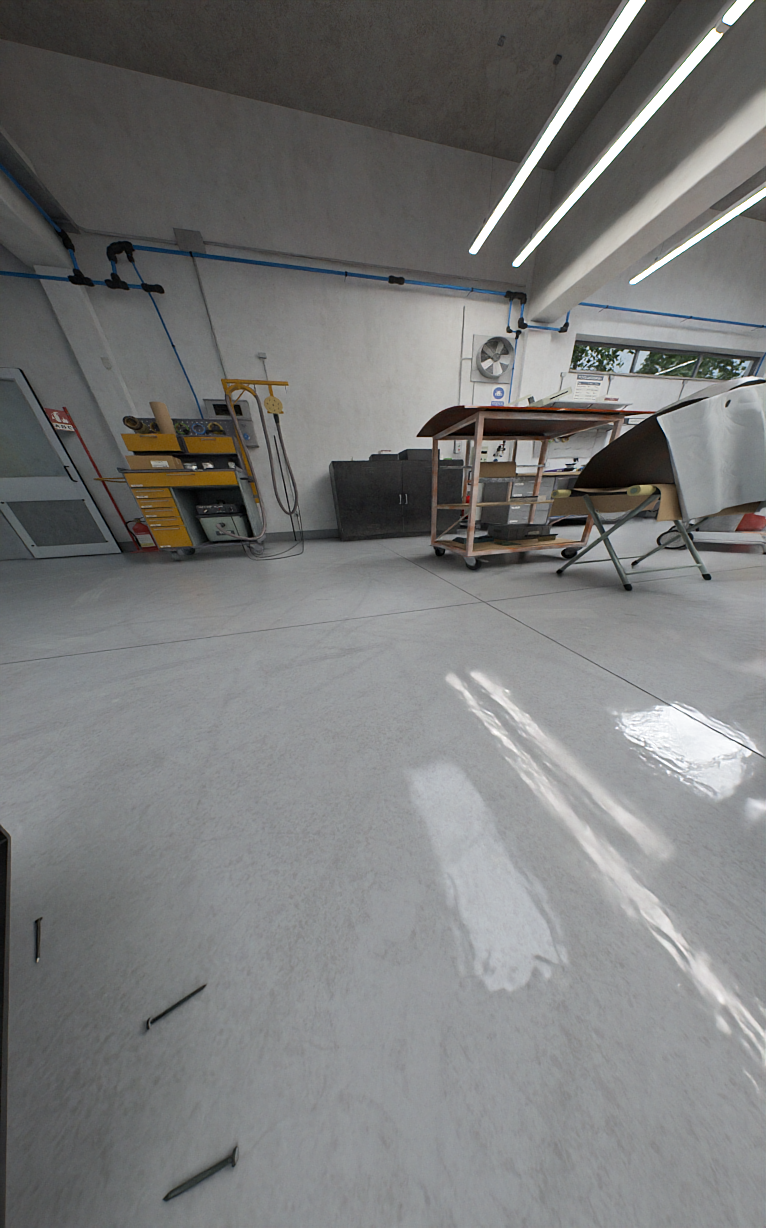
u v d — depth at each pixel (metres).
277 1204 0.190
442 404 3.430
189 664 0.856
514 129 2.400
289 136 2.274
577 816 0.411
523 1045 0.242
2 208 1.803
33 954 0.303
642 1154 0.200
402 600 1.325
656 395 4.020
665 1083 0.224
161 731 0.601
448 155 2.519
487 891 0.337
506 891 0.336
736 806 0.415
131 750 0.557
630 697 0.642
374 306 2.870
